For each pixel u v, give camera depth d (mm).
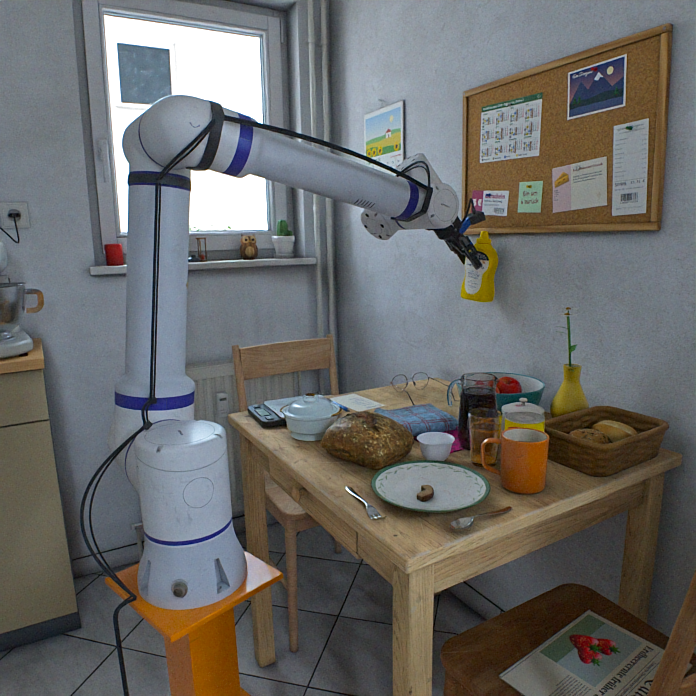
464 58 1539
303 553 2139
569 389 1237
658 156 1085
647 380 1180
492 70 1455
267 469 1332
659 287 1133
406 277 1904
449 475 1017
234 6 2052
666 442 1157
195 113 901
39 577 1576
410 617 821
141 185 1016
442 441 1134
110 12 1848
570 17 1231
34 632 1649
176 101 900
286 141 1023
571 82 1240
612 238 1214
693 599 577
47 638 1673
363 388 2247
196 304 2064
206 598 937
